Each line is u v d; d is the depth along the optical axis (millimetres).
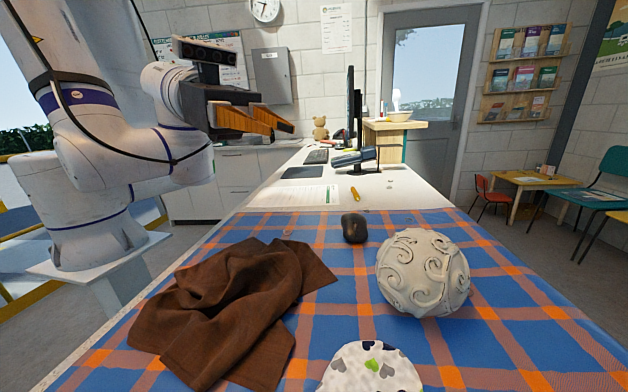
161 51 2377
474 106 2345
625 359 234
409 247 272
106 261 573
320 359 256
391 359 243
